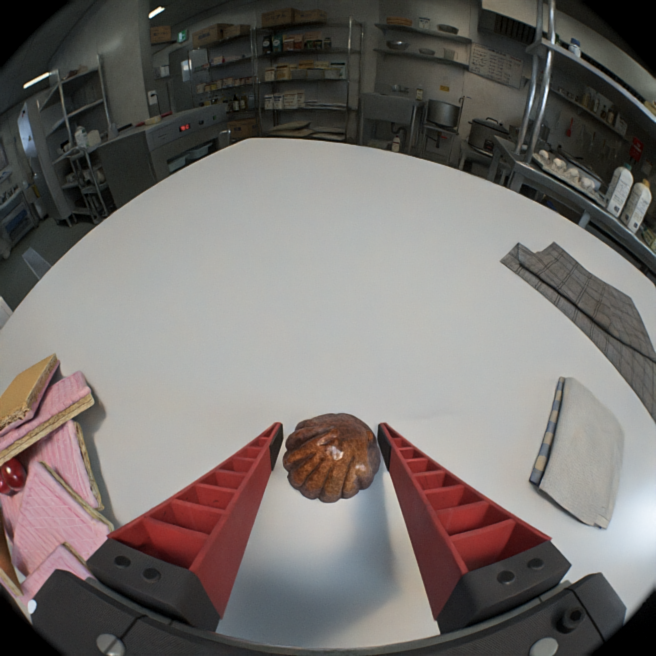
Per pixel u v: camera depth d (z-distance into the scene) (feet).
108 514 0.381
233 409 0.577
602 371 0.615
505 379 0.622
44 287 0.869
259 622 0.287
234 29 5.587
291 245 0.944
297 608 0.316
